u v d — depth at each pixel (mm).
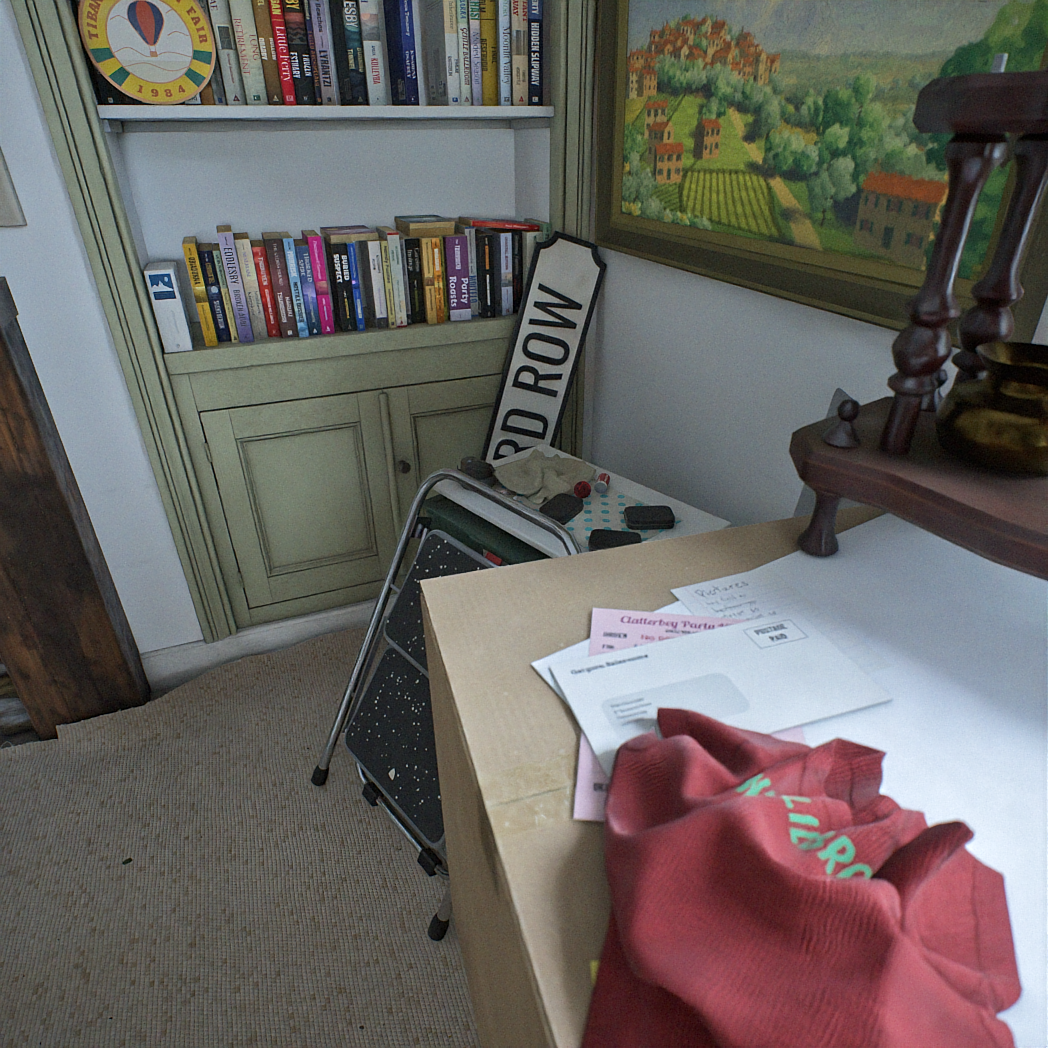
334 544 1896
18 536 1448
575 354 1801
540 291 1723
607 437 1924
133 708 1710
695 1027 313
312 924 1301
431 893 1352
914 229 923
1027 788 427
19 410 1345
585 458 2045
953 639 553
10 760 1643
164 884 1374
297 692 1843
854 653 538
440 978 1216
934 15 840
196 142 1601
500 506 1406
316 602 1943
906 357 551
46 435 1424
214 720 1757
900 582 623
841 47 970
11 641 1544
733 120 1199
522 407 1813
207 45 1347
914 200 915
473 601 607
